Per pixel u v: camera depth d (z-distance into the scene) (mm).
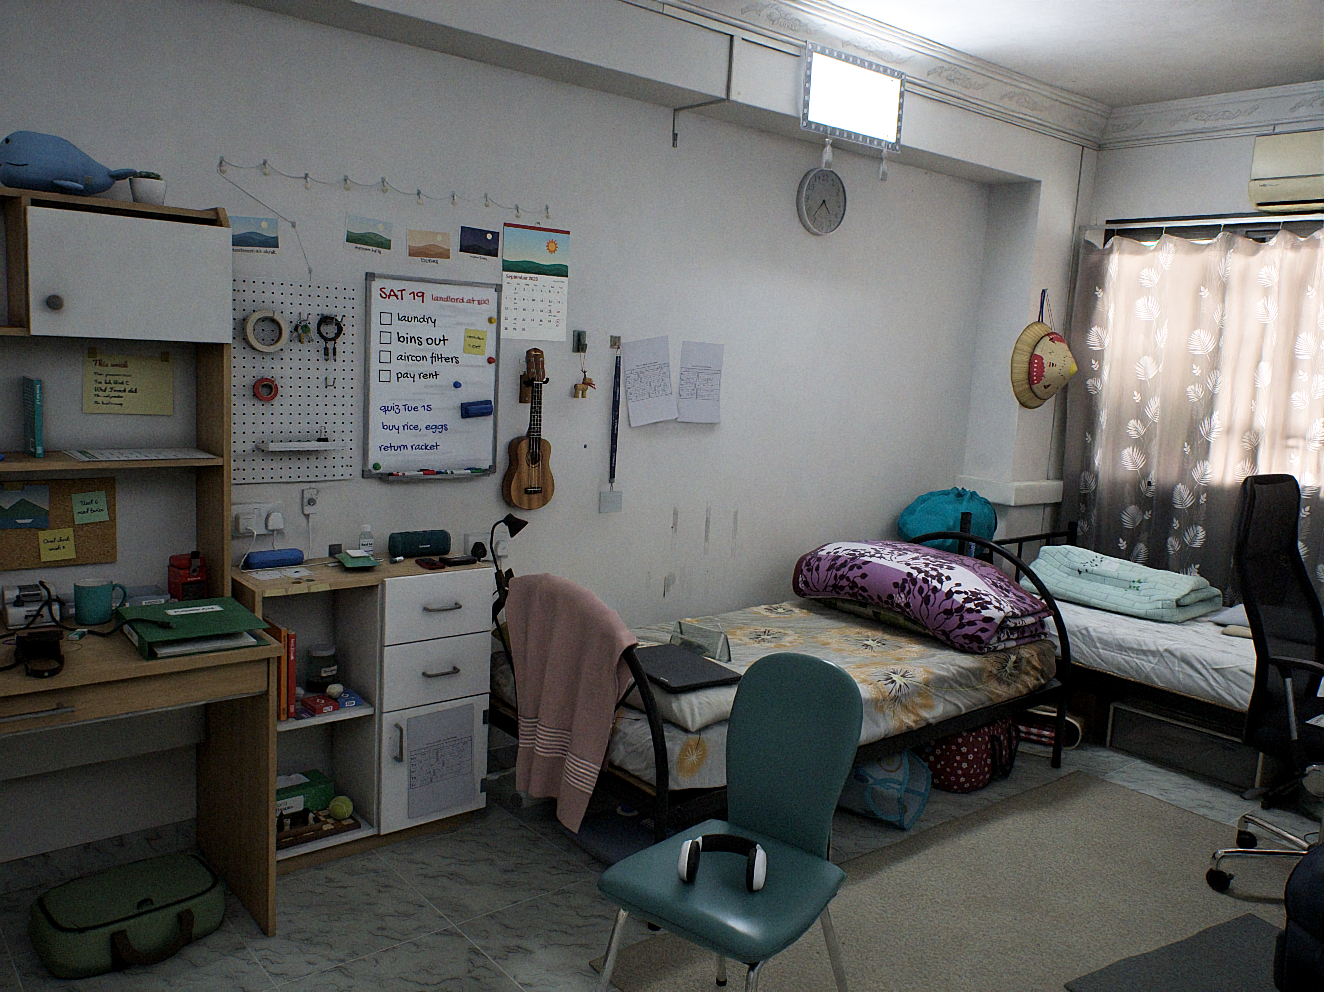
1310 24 3521
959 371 4999
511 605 3107
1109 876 3114
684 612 4081
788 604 4163
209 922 2539
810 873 2093
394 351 3158
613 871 2066
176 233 2498
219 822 2813
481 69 3218
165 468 2787
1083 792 3714
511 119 3307
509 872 2948
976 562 3920
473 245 3283
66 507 2648
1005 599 3741
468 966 2502
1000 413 4961
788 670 2257
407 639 2954
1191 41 3775
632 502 3838
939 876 3055
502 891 2846
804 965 2576
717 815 3379
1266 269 4384
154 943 2445
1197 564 4675
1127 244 4794
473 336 3319
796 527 4423
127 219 2427
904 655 3568
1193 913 2929
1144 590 4240
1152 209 4824
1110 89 4492
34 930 2426
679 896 1971
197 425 2812
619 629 2758
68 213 2351
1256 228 4479
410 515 3278
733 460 4133
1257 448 4498
